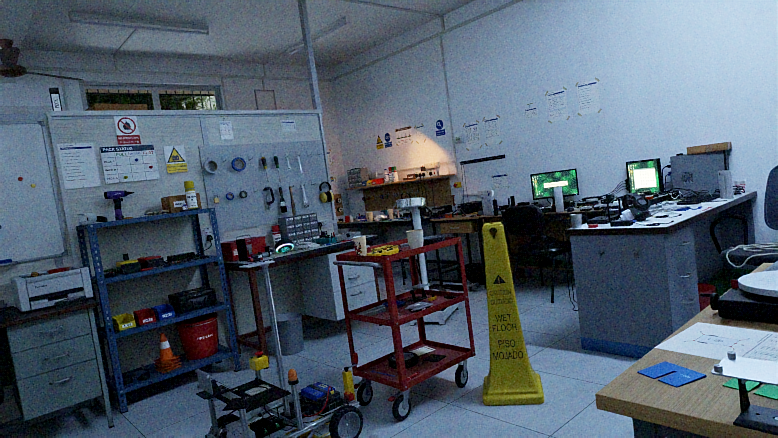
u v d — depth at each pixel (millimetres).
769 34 3673
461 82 5813
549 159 5131
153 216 3334
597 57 4619
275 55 6575
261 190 4254
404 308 2839
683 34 4080
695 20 4004
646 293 2852
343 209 7688
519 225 4515
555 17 4859
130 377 3269
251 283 3597
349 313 2777
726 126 3955
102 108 3650
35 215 3224
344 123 7546
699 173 4011
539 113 5137
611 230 2927
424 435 2390
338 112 7615
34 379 2740
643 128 4414
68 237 3350
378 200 7204
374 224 6240
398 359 2513
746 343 1066
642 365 1029
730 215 3507
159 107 6058
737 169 3943
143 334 3631
